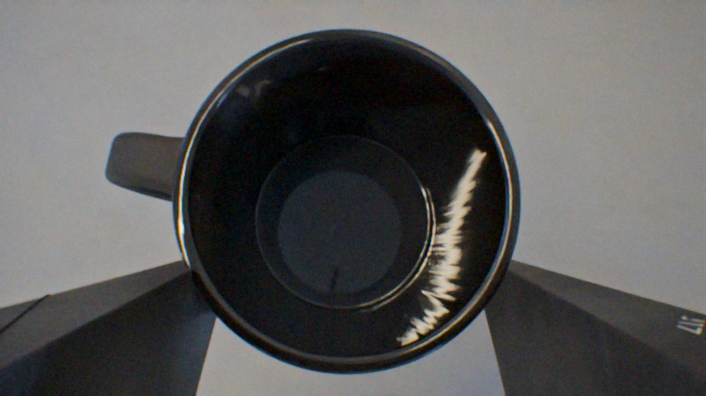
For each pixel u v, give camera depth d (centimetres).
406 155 17.1
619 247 24.8
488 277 9.3
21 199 29.8
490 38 29.0
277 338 9.0
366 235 17.1
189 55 31.0
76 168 29.8
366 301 16.7
